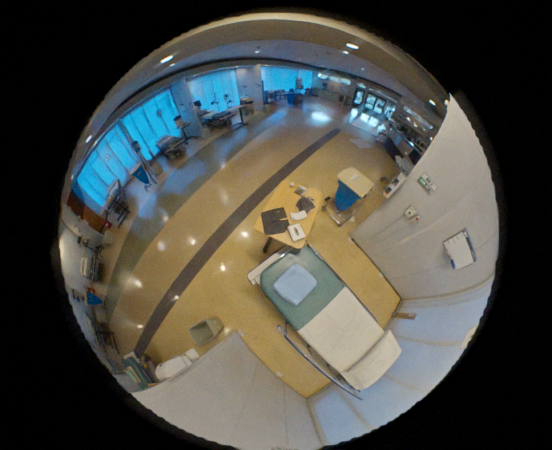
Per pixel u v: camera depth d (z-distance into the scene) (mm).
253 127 4104
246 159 3096
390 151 3542
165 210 2455
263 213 1319
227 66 2497
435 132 3602
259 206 2428
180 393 220
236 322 1591
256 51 1856
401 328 1101
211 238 2154
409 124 5262
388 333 811
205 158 3248
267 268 1238
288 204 1369
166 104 2481
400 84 1542
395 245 1378
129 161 2818
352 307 1043
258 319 1622
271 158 3090
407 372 390
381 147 3888
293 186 1481
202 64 1725
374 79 3309
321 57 2295
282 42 1078
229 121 4290
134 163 3102
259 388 767
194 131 3984
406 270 1343
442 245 717
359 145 3680
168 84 1573
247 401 498
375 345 803
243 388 643
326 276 1190
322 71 5556
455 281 554
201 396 306
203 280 1842
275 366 1293
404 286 1471
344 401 589
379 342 797
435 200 660
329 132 3995
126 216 2452
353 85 5762
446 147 314
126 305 1415
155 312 1504
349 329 949
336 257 2008
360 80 4654
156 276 1805
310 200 1374
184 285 1784
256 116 4787
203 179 2822
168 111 2806
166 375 262
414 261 1166
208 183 2747
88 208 1304
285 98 7145
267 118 4588
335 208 2264
